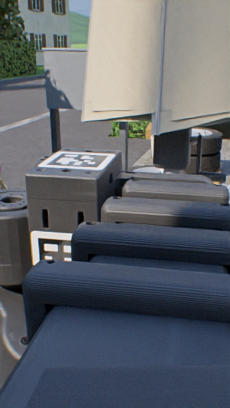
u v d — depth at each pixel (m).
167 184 0.188
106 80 0.817
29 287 0.100
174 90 0.748
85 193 0.180
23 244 0.204
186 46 0.734
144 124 6.374
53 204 0.184
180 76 0.744
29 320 0.103
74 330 0.092
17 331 0.208
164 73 0.739
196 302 0.094
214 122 0.795
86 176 0.178
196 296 0.095
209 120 0.781
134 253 0.127
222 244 0.124
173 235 0.127
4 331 0.207
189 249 0.124
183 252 0.125
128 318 0.096
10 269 0.207
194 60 0.744
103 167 0.192
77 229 0.132
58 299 0.099
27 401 0.073
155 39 0.726
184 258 0.125
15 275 0.208
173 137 0.928
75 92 2.423
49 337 0.089
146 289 0.096
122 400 0.071
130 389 0.073
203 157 4.274
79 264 0.105
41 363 0.082
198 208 0.155
